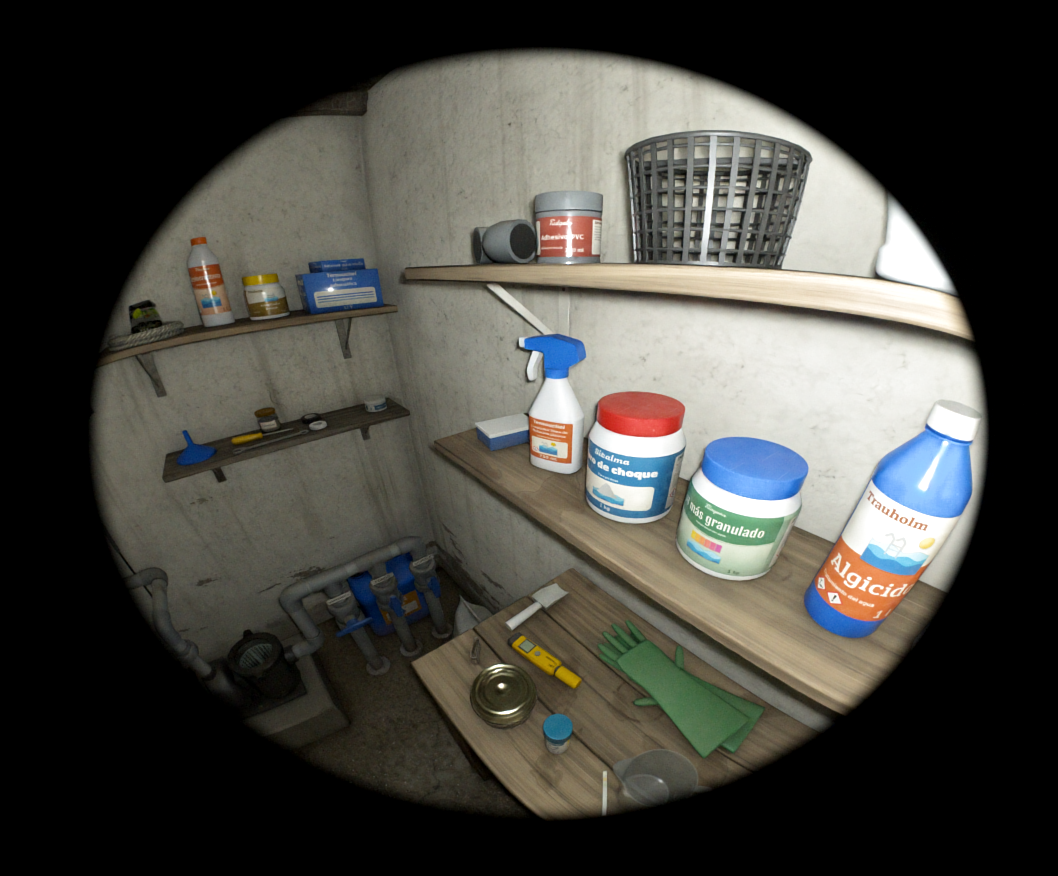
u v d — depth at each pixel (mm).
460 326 954
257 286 911
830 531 450
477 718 599
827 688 274
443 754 1129
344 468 1440
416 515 1751
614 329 602
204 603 1255
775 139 225
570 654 717
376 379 1385
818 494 449
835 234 338
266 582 1398
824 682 280
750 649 323
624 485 464
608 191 513
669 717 590
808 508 464
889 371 348
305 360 1205
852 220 320
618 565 431
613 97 442
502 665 626
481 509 1279
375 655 1380
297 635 1367
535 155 581
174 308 914
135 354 734
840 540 317
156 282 853
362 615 1266
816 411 420
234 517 1238
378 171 1001
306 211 1027
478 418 1061
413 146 827
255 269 1010
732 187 251
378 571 1228
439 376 1153
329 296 994
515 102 562
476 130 655
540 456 615
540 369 778
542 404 570
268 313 947
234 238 940
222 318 905
